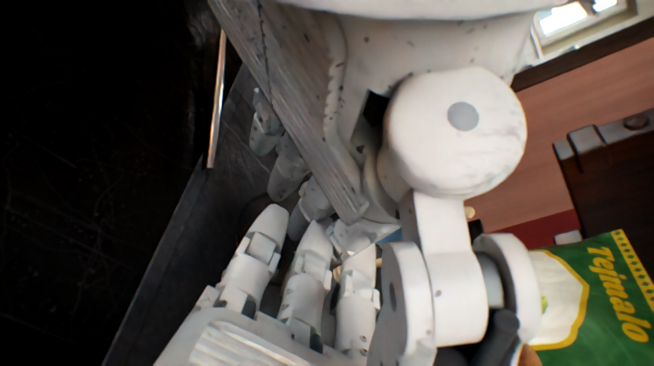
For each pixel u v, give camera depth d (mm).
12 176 183
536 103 871
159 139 263
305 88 74
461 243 59
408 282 54
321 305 141
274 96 100
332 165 84
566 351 340
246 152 334
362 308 150
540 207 704
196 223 262
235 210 299
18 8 212
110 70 248
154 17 297
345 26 54
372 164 75
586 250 413
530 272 56
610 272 387
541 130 815
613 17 3777
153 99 270
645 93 746
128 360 197
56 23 228
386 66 55
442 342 57
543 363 347
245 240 149
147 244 230
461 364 63
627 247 407
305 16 56
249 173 328
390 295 63
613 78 808
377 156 71
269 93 103
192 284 244
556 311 365
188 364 68
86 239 202
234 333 83
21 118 195
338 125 77
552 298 377
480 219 751
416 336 54
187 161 278
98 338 191
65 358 177
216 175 294
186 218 257
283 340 101
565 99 836
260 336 95
